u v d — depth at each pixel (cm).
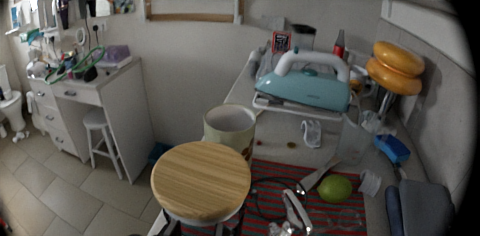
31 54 160.7
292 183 43.7
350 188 36.1
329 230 33.6
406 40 60.2
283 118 63.8
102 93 109.6
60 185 137.7
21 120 190.5
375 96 74.8
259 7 103.7
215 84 134.7
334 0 90.4
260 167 47.7
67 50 154.8
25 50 175.8
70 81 110.5
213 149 25.3
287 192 19.9
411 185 31.9
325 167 43.8
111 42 138.5
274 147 53.5
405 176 39.4
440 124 38.7
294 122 62.2
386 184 41.1
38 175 141.1
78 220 115.7
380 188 40.4
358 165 47.2
